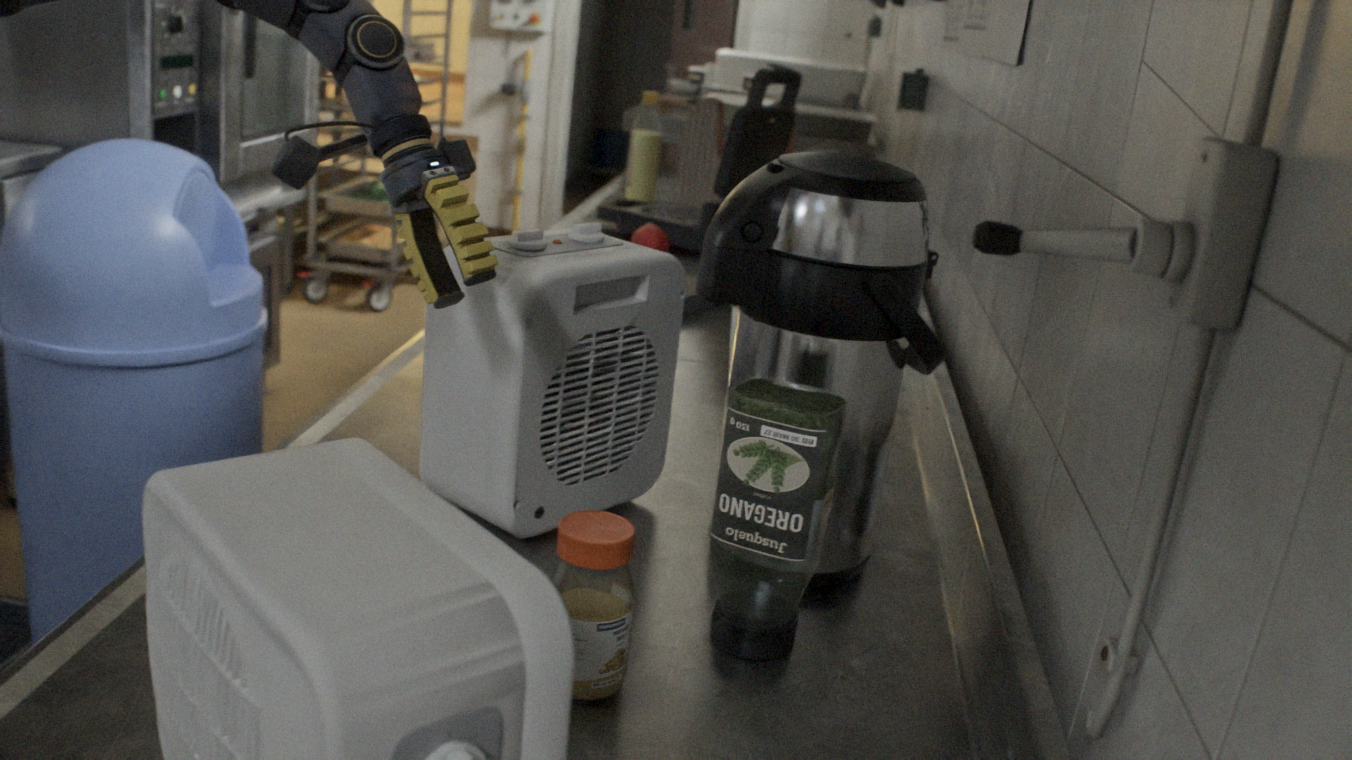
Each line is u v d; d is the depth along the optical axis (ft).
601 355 3.430
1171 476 1.936
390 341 14.659
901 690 2.906
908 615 3.286
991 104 4.748
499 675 1.700
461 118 20.299
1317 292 1.538
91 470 6.210
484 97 19.861
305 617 1.608
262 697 1.669
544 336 3.217
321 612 1.627
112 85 8.900
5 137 9.146
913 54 9.130
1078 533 2.579
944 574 3.515
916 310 3.225
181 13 9.156
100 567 6.405
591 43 26.893
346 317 15.429
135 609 2.834
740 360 3.291
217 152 9.824
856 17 18.727
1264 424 1.658
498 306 3.184
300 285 16.678
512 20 19.159
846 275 3.040
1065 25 3.454
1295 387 1.570
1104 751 2.147
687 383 5.046
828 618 3.222
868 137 11.203
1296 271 1.615
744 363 3.271
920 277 3.174
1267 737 1.484
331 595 1.674
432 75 26.548
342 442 2.215
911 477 4.295
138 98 8.902
